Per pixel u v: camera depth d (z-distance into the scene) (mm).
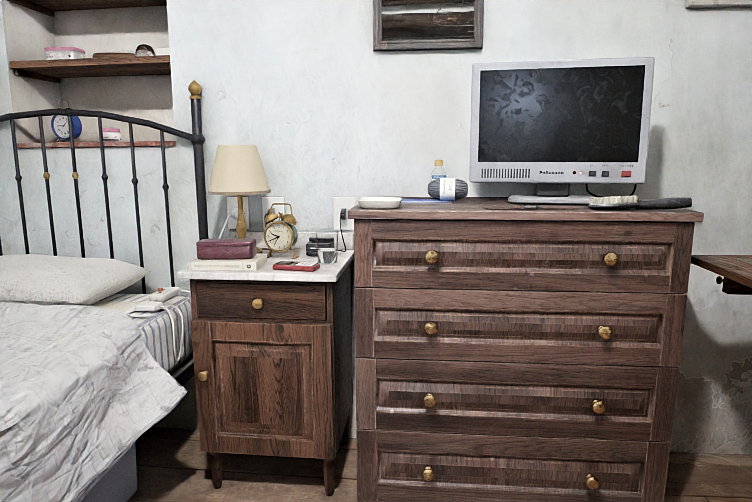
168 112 1977
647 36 1534
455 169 1660
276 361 1438
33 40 1863
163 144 1706
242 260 1430
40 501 990
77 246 1842
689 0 1484
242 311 1438
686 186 1598
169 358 1564
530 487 1362
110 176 1782
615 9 1530
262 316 1435
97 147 1769
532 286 1260
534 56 1576
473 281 1273
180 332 1634
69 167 1792
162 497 1533
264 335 1427
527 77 1381
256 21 1640
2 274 1452
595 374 1283
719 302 1649
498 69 1394
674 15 1516
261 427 1483
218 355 1459
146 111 1985
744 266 1190
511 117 1408
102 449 1168
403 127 1653
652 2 1516
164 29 1923
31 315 1323
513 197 1428
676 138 1576
